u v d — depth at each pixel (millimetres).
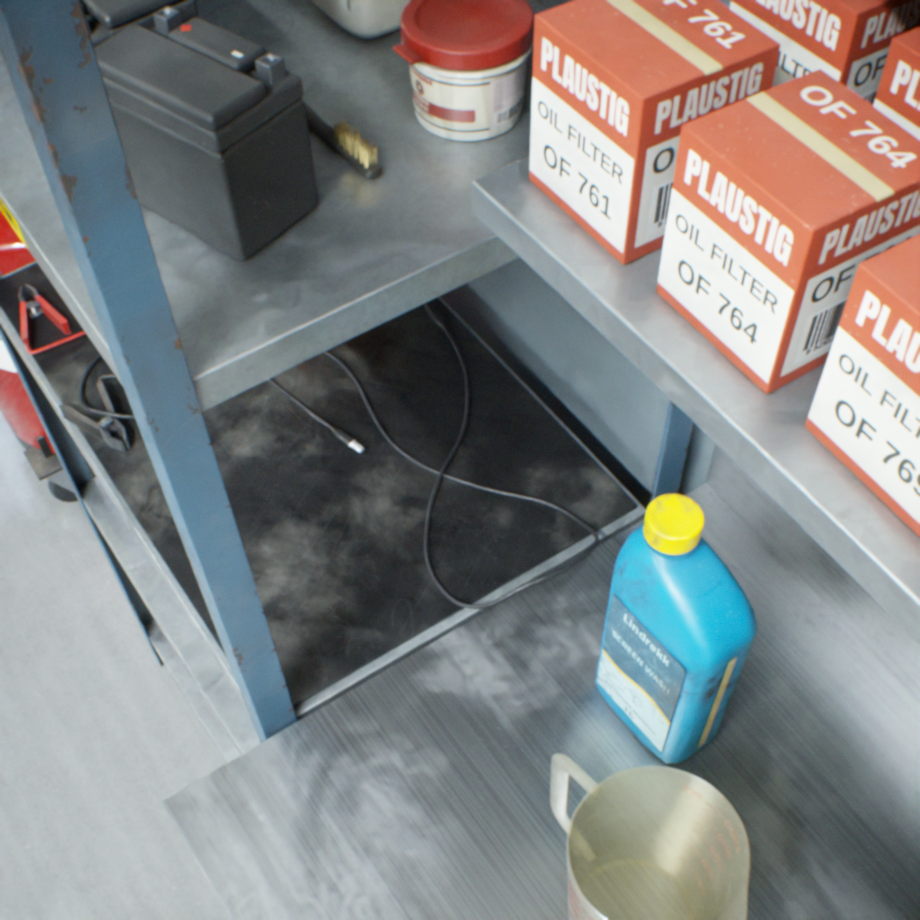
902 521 486
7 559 2152
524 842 900
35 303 1254
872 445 477
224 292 680
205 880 1823
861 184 455
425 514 1109
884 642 957
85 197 516
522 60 708
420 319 1243
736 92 516
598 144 532
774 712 952
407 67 795
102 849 1853
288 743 948
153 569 1549
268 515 1112
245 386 672
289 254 696
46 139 483
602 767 931
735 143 469
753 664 976
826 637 988
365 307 681
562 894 878
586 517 1103
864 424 475
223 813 918
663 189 540
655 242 568
